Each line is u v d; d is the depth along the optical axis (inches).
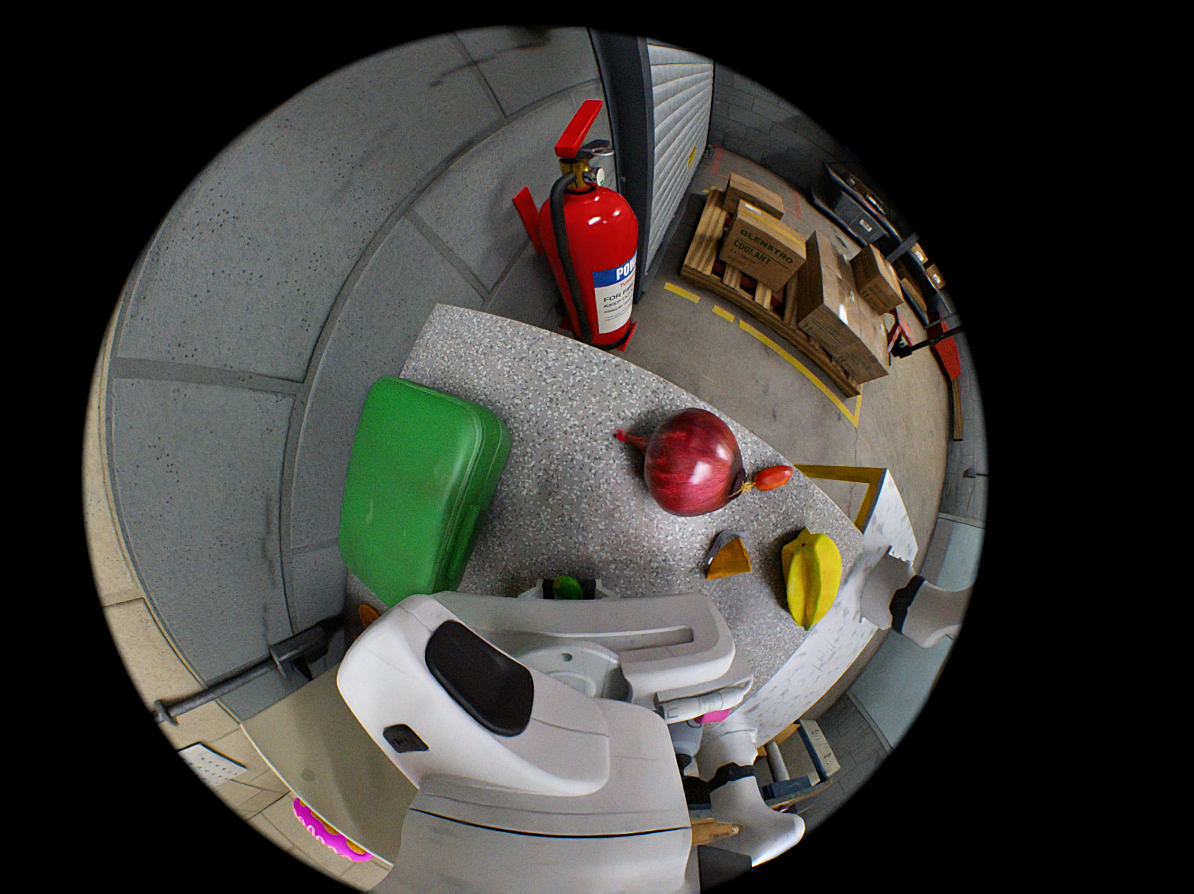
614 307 14.82
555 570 8.78
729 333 34.05
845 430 26.27
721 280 29.75
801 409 30.43
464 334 9.31
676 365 37.87
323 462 8.72
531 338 8.55
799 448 31.22
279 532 7.36
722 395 35.81
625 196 16.06
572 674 3.69
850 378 21.51
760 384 33.15
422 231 6.59
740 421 35.10
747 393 34.21
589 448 8.24
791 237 13.90
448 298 10.28
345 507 7.87
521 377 8.74
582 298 14.05
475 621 5.28
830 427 27.95
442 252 8.16
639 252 25.05
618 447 7.97
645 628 4.62
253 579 6.13
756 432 34.22
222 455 4.07
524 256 12.67
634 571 8.00
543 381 8.53
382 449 7.07
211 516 3.92
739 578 6.86
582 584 8.53
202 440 3.15
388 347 9.07
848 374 21.67
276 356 4.81
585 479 8.33
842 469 12.02
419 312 9.38
